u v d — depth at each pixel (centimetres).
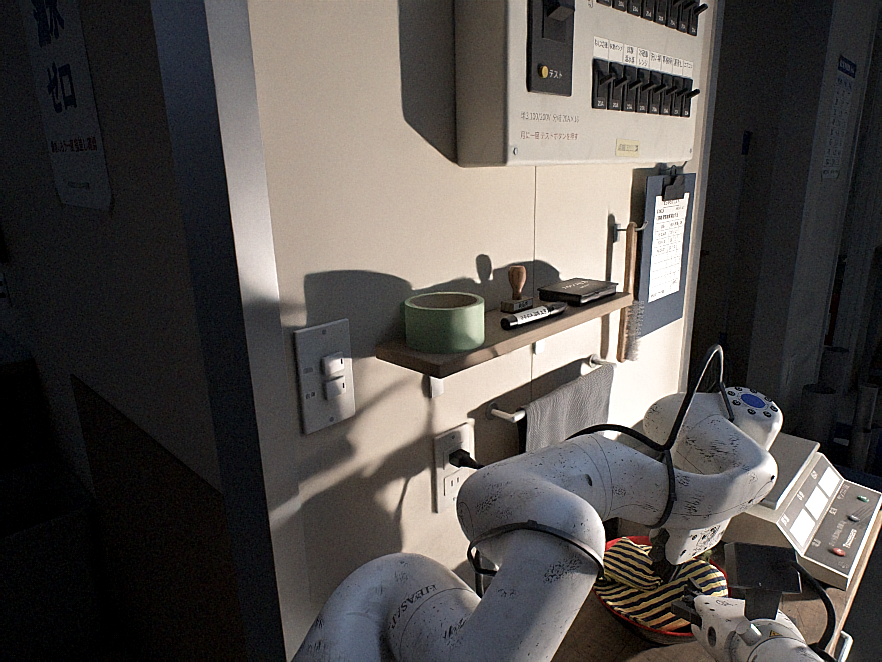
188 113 54.1
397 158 66.5
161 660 149.9
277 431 60.3
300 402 62.3
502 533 45.3
